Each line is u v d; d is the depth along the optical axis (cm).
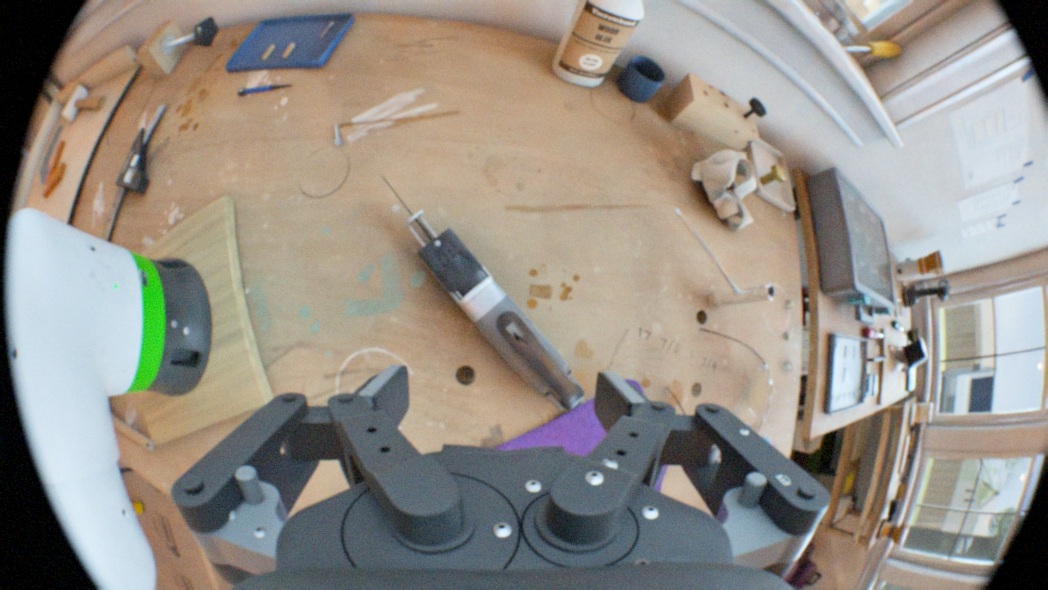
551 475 5.9
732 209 38.5
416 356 28.1
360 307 27.3
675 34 35.5
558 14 35.9
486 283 27.2
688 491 33.3
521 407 29.9
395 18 33.3
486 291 27.1
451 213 31.2
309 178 27.4
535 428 29.8
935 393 73.4
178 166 21.4
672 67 42.2
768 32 28.1
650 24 34.8
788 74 33.9
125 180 15.9
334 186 28.2
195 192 22.4
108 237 15.2
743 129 39.1
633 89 38.7
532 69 37.3
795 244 47.3
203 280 20.6
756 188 44.3
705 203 41.2
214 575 49.8
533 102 36.2
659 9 31.8
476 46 35.7
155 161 19.7
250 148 25.4
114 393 7.7
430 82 33.0
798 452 133.0
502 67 36.1
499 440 28.7
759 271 42.5
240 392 20.5
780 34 27.3
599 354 33.0
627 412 9.9
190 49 21.6
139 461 13.0
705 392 36.1
